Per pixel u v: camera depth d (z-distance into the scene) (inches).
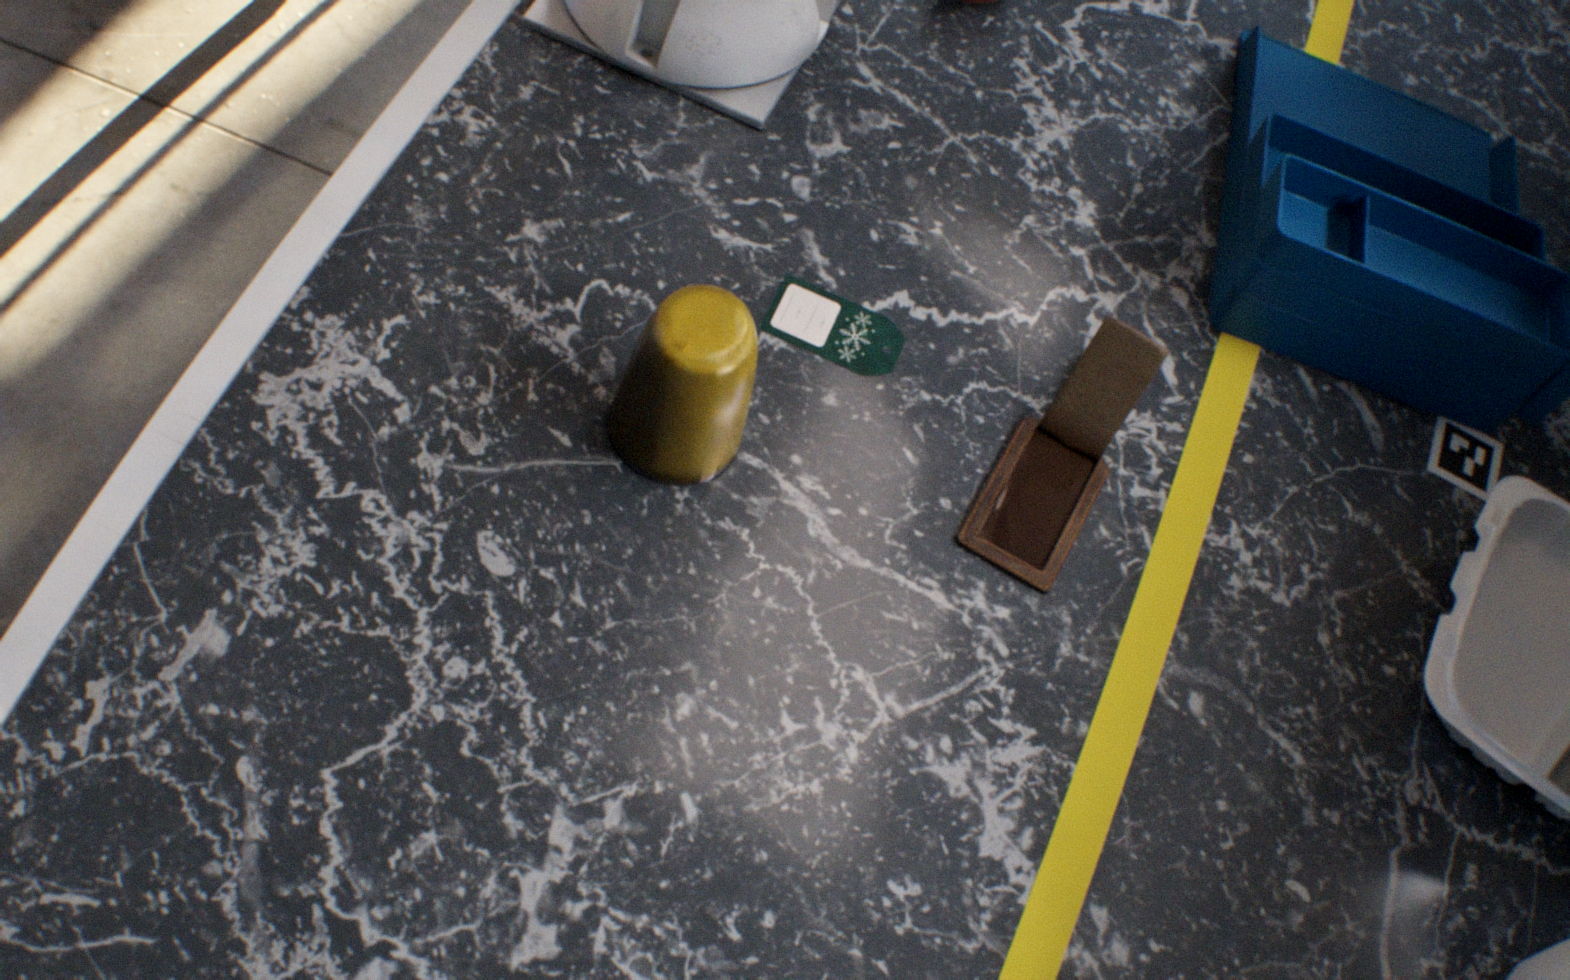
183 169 76.03
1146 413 42.72
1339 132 49.42
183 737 33.34
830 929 34.50
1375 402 44.73
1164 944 35.89
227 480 36.31
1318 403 44.22
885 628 38.15
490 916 33.08
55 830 31.74
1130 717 38.41
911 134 45.55
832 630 37.84
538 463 38.23
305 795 33.39
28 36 77.90
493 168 41.95
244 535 35.79
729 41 43.00
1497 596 42.48
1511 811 39.45
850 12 47.38
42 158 74.63
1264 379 44.18
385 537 36.53
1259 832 37.70
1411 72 52.17
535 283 40.55
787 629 37.61
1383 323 42.44
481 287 40.16
